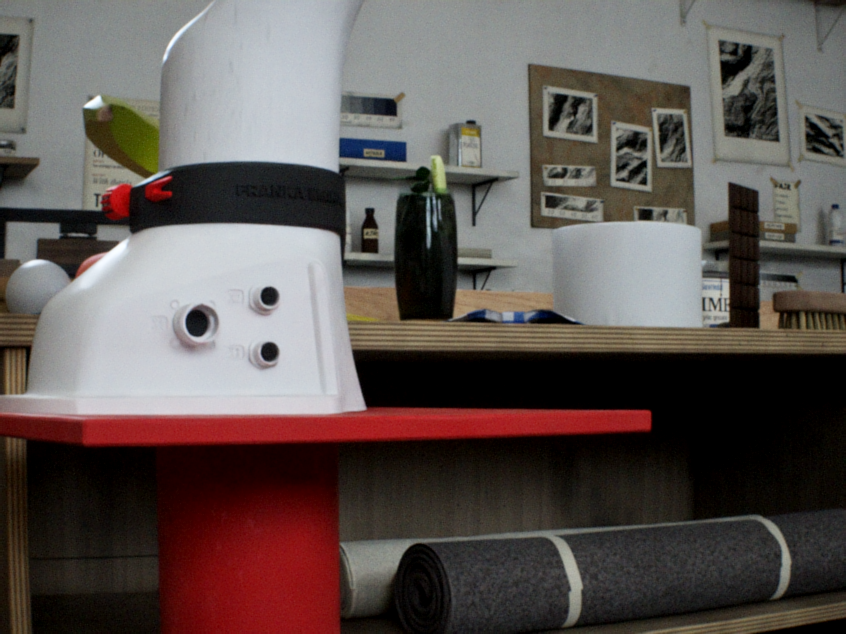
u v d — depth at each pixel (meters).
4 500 0.976
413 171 4.478
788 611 1.299
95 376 0.705
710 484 1.775
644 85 5.100
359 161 4.355
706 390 1.789
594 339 1.188
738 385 1.727
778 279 5.369
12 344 0.969
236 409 0.713
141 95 4.260
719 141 5.262
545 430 0.722
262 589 0.754
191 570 0.761
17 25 4.082
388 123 4.635
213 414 0.706
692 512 1.805
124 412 0.689
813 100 5.511
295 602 0.762
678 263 1.322
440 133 4.723
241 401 0.715
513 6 4.877
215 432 0.612
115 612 1.326
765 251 5.260
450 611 1.161
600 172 4.991
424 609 1.202
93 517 1.455
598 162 4.989
